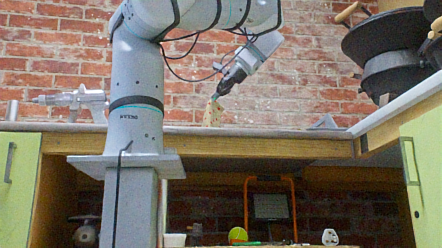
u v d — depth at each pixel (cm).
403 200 214.1
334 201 215.3
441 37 119.0
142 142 93.6
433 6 98.4
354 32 145.3
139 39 104.3
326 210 213.0
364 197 218.1
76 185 175.8
